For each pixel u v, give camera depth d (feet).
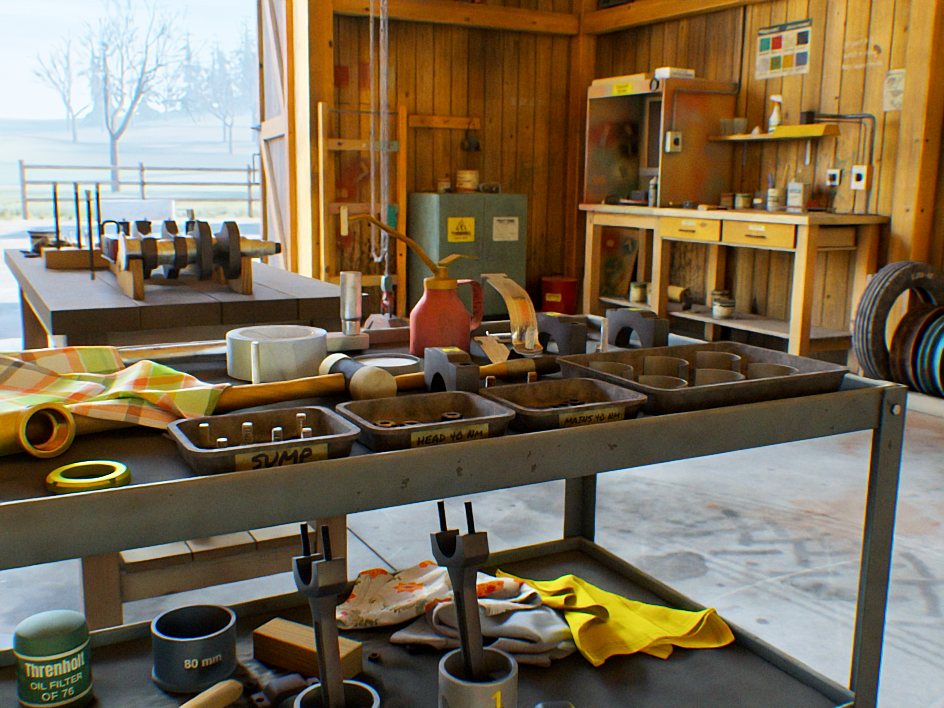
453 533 3.297
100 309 5.619
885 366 14.863
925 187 15.890
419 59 22.364
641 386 2.950
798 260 16.313
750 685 3.612
